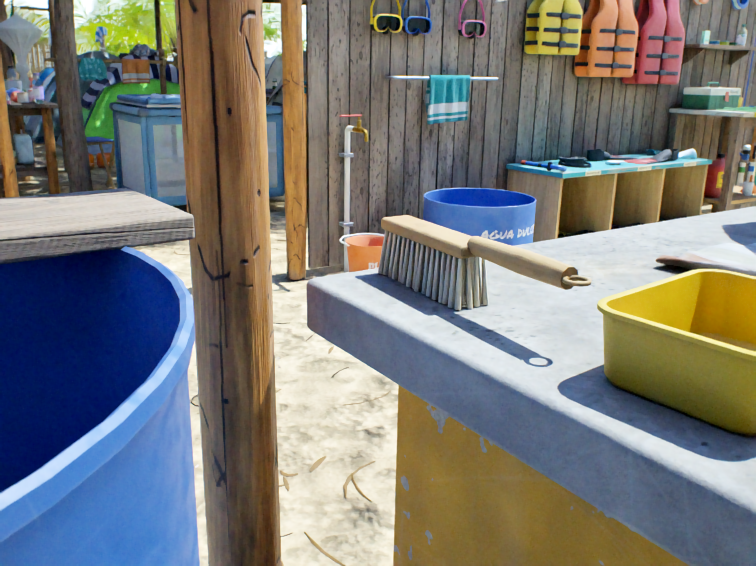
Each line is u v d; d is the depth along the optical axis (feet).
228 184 2.219
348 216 11.800
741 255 2.915
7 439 2.076
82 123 15.902
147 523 1.001
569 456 1.578
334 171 11.619
